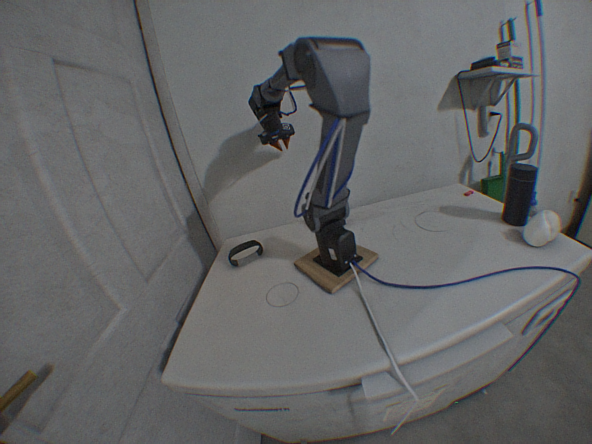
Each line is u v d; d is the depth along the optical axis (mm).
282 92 402
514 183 336
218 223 829
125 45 401
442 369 204
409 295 329
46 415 112
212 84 594
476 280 294
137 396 281
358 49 193
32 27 129
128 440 208
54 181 231
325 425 415
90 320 257
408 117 663
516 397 441
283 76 294
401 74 590
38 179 203
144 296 422
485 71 426
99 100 338
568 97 526
